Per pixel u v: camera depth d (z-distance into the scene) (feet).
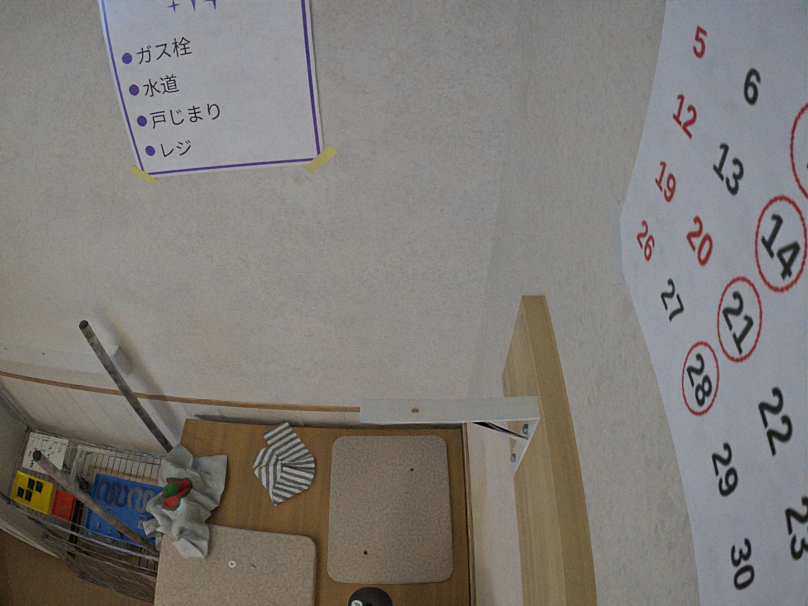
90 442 4.310
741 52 0.462
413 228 2.553
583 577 0.966
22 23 1.517
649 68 0.768
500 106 2.062
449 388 3.570
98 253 2.648
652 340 0.814
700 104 0.603
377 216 2.500
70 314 3.063
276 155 2.228
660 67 0.712
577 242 1.275
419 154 2.247
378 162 2.278
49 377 3.729
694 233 0.664
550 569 1.086
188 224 2.516
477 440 3.060
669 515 0.686
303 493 3.437
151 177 2.283
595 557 0.984
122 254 2.658
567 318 1.365
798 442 0.378
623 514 0.878
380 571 2.974
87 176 2.249
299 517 3.298
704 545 0.534
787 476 0.385
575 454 1.210
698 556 0.541
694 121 0.630
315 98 2.031
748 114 0.481
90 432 4.460
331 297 2.909
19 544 4.707
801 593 0.272
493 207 2.454
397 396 3.644
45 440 4.230
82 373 3.619
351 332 3.129
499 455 2.311
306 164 2.279
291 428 3.820
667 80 0.696
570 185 1.314
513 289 2.102
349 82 1.989
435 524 3.225
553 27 1.318
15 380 3.850
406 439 3.715
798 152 0.387
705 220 0.628
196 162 2.230
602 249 1.096
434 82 1.990
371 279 2.807
